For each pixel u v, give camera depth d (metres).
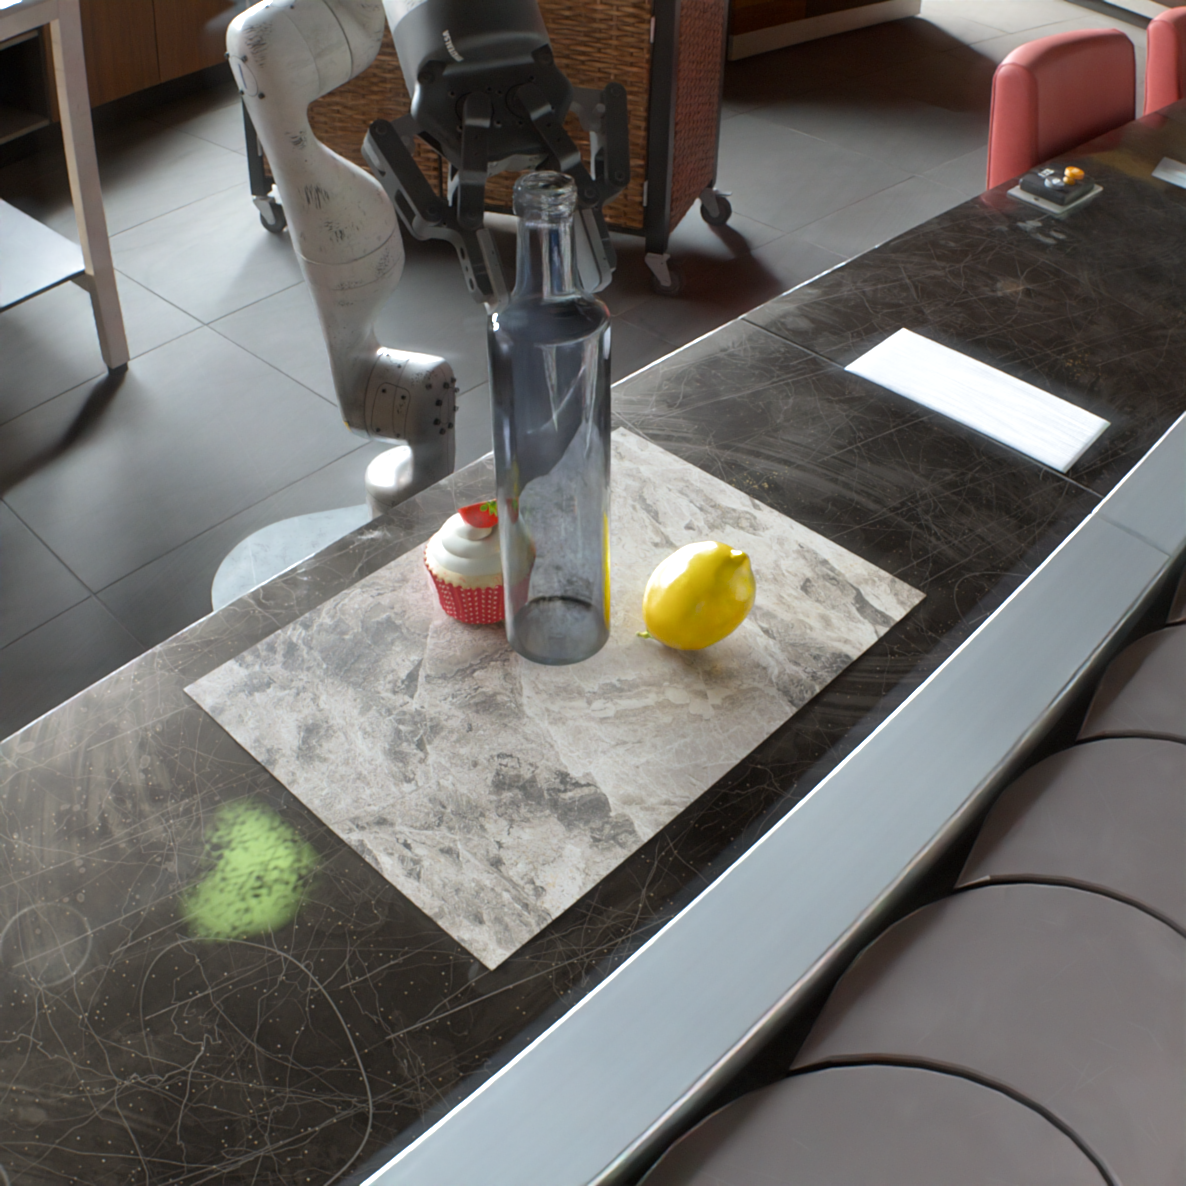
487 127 0.579
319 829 0.682
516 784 0.709
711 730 0.743
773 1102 0.230
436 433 1.227
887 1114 0.227
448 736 0.734
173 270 2.739
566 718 0.747
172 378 2.384
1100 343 1.116
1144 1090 0.228
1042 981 0.250
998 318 1.139
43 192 3.144
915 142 3.447
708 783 0.712
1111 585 0.341
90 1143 0.528
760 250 2.837
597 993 0.244
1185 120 1.696
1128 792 0.289
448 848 0.674
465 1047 0.585
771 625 0.811
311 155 0.927
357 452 2.199
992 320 1.135
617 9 2.258
